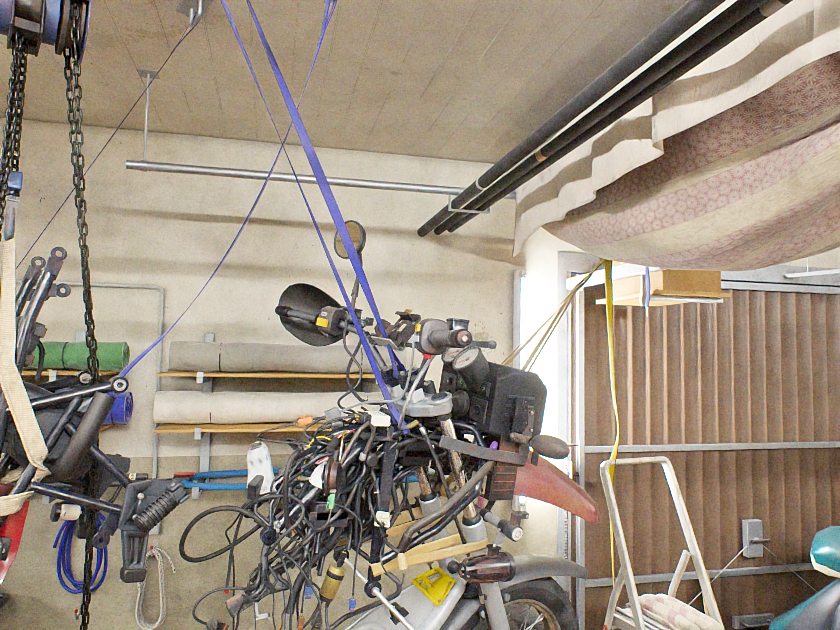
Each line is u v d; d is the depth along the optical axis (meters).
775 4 1.079
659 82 1.394
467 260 3.269
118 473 1.300
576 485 1.939
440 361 3.201
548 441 1.552
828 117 1.317
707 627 2.313
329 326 1.786
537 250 3.367
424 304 3.200
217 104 2.609
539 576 1.908
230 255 2.988
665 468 2.646
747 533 3.515
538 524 3.274
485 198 2.403
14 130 1.344
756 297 3.688
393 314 3.158
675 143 1.644
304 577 1.538
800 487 3.664
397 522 1.847
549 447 1.540
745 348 3.647
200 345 2.738
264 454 1.598
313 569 2.991
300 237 3.072
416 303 3.190
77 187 1.382
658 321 3.523
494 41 2.054
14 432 1.226
